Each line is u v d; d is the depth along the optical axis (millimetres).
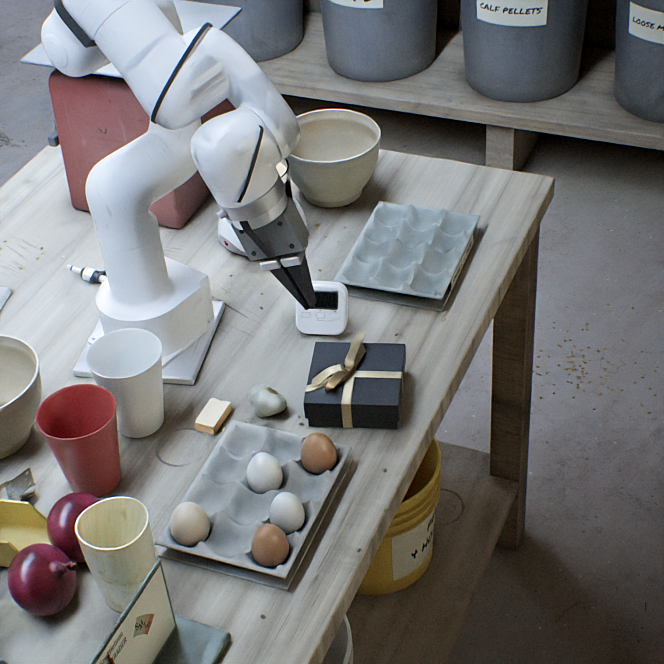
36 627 1330
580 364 2856
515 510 2365
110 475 1457
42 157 2104
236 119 1311
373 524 1411
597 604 2326
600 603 2327
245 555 1349
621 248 3194
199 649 1279
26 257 1875
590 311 3003
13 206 1990
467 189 1938
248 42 3574
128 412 1507
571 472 2593
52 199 1998
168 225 1902
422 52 3468
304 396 1522
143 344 1536
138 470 1504
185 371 1624
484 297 1723
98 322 1718
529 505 2530
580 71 3450
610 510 2504
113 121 1825
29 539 1425
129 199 1504
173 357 1642
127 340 1537
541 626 2296
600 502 2523
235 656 1283
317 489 1444
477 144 3642
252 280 1790
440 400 1566
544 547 2441
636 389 2777
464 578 2144
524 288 2014
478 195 1923
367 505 1435
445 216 1843
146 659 1246
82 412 1473
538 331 2958
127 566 1274
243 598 1341
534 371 2846
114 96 1797
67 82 1822
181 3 1914
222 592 1350
